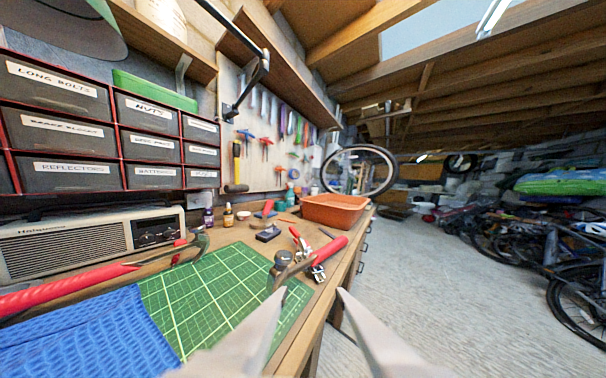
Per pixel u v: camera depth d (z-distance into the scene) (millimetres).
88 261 276
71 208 323
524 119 1487
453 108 1530
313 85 1043
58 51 279
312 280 278
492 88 1142
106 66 326
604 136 1375
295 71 575
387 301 939
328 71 1106
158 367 141
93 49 176
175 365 143
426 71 933
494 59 907
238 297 227
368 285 1073
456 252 1689
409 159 4455
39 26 154
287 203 892
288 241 439
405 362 54
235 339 67
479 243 1871
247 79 570
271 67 557
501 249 1801
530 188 1651
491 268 1395
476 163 2627
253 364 57
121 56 178
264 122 690
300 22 767
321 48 868
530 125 1656
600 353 704
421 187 4434
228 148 565
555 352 697
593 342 738
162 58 380
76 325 172
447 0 706
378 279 1145
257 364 61
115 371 136
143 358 147
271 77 614
